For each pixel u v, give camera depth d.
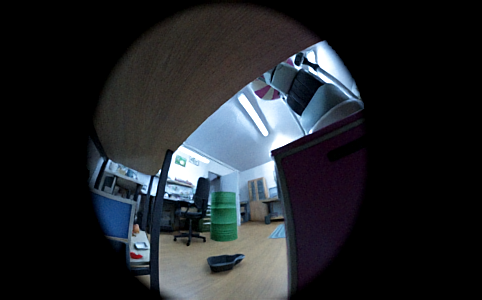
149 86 0.218
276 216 2.921
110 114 0.248
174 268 0.525
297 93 0.235
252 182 5.081
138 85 0.204
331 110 0.122
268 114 2.406
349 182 0.071
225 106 2.216
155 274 0.224
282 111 2.291
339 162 0.087
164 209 2.148
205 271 0.564
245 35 0.144
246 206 4.438
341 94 0.116
